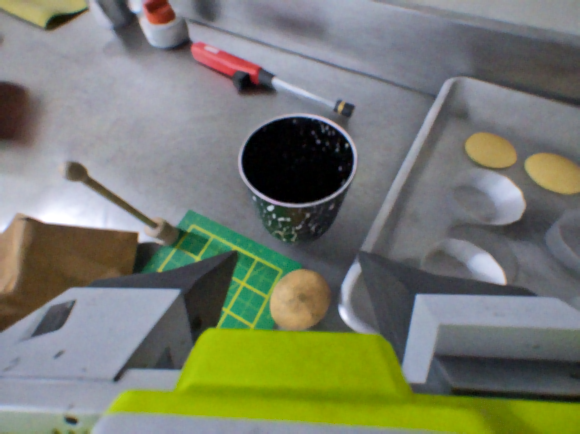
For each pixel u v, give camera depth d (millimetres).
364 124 281
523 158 244
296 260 208
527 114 248
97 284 78
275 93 315
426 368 60
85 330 56
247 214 232
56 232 178
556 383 51
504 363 55
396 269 90
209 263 102
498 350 56
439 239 208
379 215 189
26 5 433
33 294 173
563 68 220
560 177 227
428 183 235
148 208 240
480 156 243
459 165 244
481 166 242
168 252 214
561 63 218
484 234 208
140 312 61
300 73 332
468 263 193
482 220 214
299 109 298
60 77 353
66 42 399
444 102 248
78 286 187
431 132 235
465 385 51
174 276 84
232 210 235
